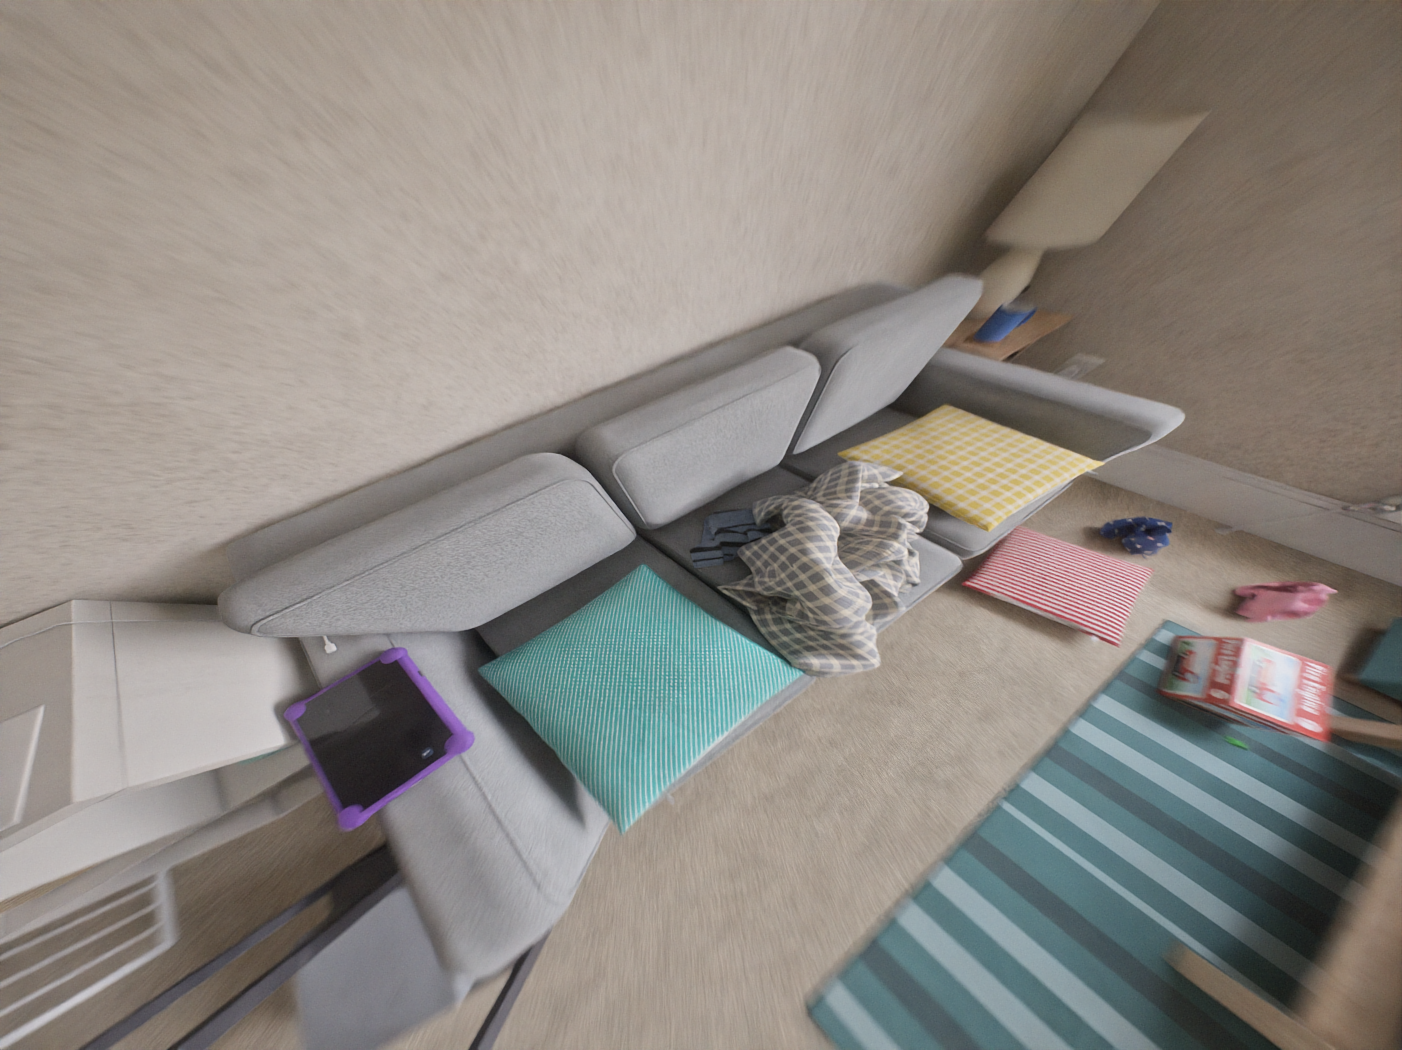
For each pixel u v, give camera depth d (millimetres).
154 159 237
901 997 632
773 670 526
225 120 239
